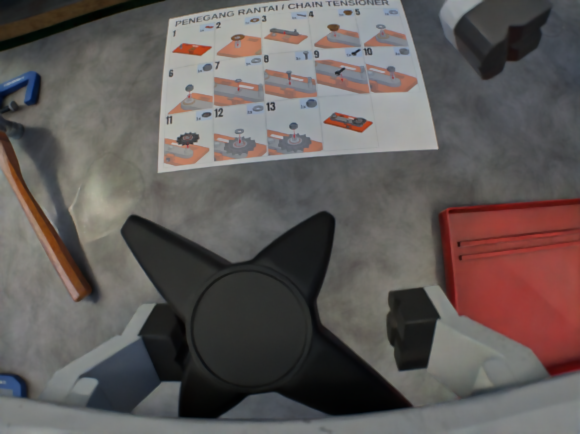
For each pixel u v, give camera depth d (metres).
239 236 0.397
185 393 0.075
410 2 0.431
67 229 0.416
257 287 0.077
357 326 0.373
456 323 0.074
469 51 0.059
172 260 0.083
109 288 0.399
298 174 0.403
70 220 0.417
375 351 0.367
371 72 0.416
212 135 0.418
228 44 0.437
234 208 0.403
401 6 0.430
